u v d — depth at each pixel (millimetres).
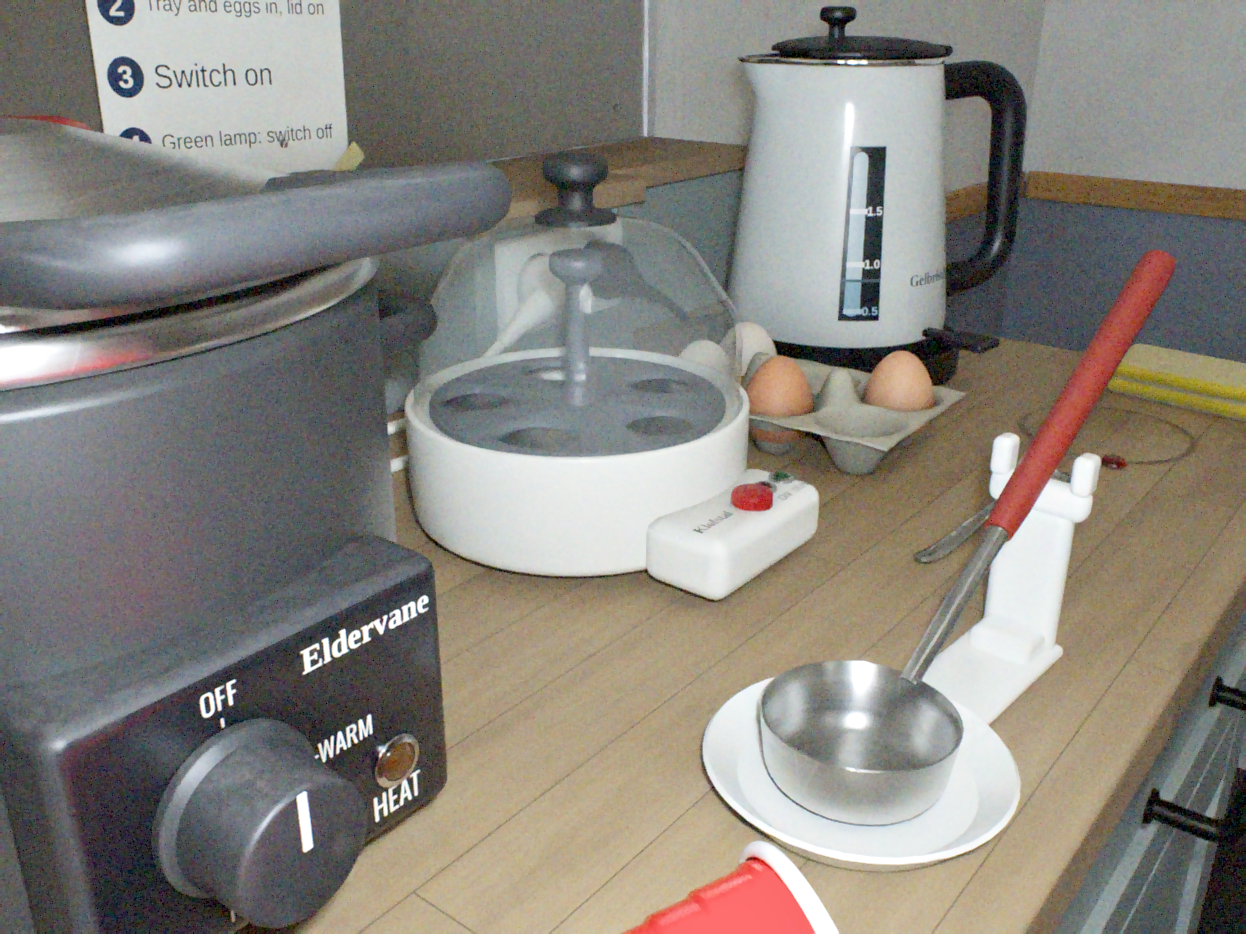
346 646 296
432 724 331
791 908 217
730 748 400
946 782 368
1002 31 1606
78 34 626
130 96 655
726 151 951
